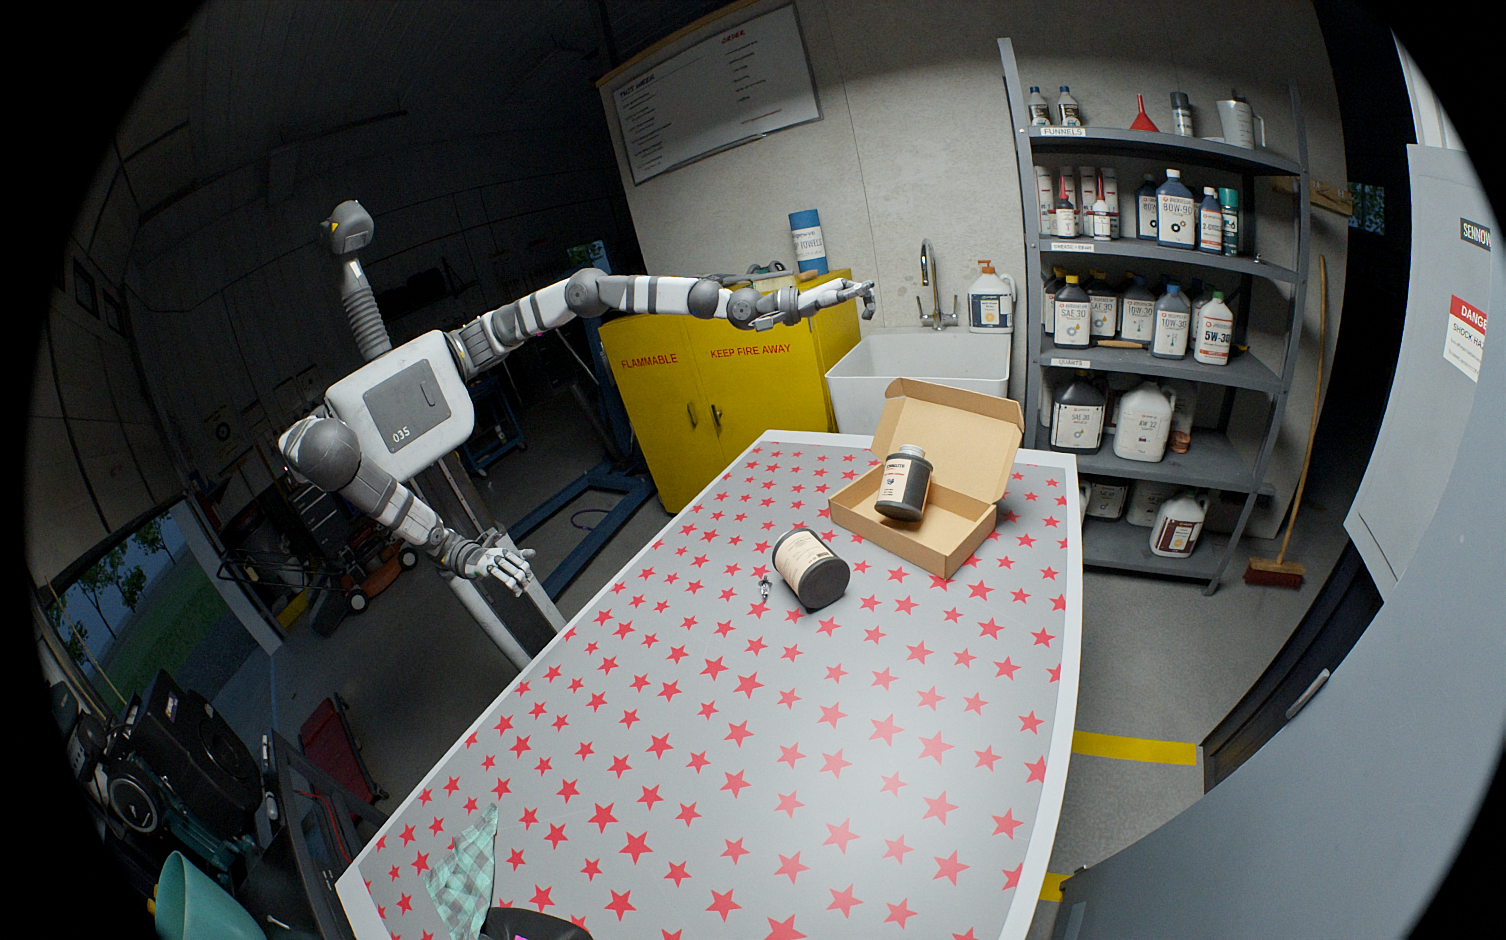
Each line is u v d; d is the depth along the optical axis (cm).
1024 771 39.1
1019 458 89.6
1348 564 37.8
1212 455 110.6
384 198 331.9
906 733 47.2
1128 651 117.3
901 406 85.7
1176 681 101.3
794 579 64.6
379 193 323.1
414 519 50.7
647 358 181.3
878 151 131.0
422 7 120.0
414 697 157.8
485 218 470.3
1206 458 110.4
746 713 54.1
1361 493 31.2
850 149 134.6
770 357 153.9
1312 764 14.4
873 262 158.9
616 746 52.2
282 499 294.0
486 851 37.4
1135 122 68.1
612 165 637.6
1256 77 41.8
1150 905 28.8
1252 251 80.2
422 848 37.2
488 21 185.6
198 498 143.8
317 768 70.8
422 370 62.1
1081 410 121.0
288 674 176.5
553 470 348.3
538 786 47.3
